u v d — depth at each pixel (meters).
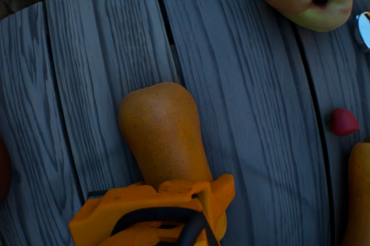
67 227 0.246
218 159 0.231
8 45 0.248
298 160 0.225
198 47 0.231
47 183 0.246
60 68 0.243
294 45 0.223
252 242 0.230
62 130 0.245
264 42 0.225
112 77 0.238
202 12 0.230
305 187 0.225
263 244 0.229
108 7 0.237
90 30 0.239
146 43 0.235
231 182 0.184
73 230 0.127
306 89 0.223
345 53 0.218
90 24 0.239
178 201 0.123
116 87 0.238
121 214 0.125
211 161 0.232
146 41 0.235
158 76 0.235
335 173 0.222
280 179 0.227
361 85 0.217
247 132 0.229
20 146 0.248
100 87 0.240
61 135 0.244
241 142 0.229
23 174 0.249
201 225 0.084
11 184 0.251
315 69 0.222
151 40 0.234
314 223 0.224
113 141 0.239
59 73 0.243
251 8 0.226
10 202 0.251
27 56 0.246
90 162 0.242
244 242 0.231
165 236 0.095
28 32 0.245
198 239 0.083
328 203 0.223
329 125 0.218
